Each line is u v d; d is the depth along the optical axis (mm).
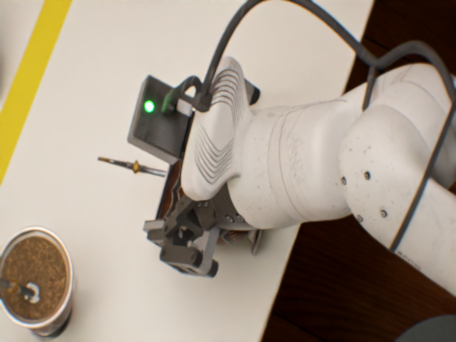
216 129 917
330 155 867
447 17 1922
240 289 1101
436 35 1915
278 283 1103
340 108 875
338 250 1836
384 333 1808
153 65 1148
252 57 1151
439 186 780
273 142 904
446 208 777
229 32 889
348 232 1842
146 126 940
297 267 1830
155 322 1093
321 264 1831
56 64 1148
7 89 1142
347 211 883
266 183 911
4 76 1145
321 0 1164
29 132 1133
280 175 895
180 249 1008
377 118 798
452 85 807
